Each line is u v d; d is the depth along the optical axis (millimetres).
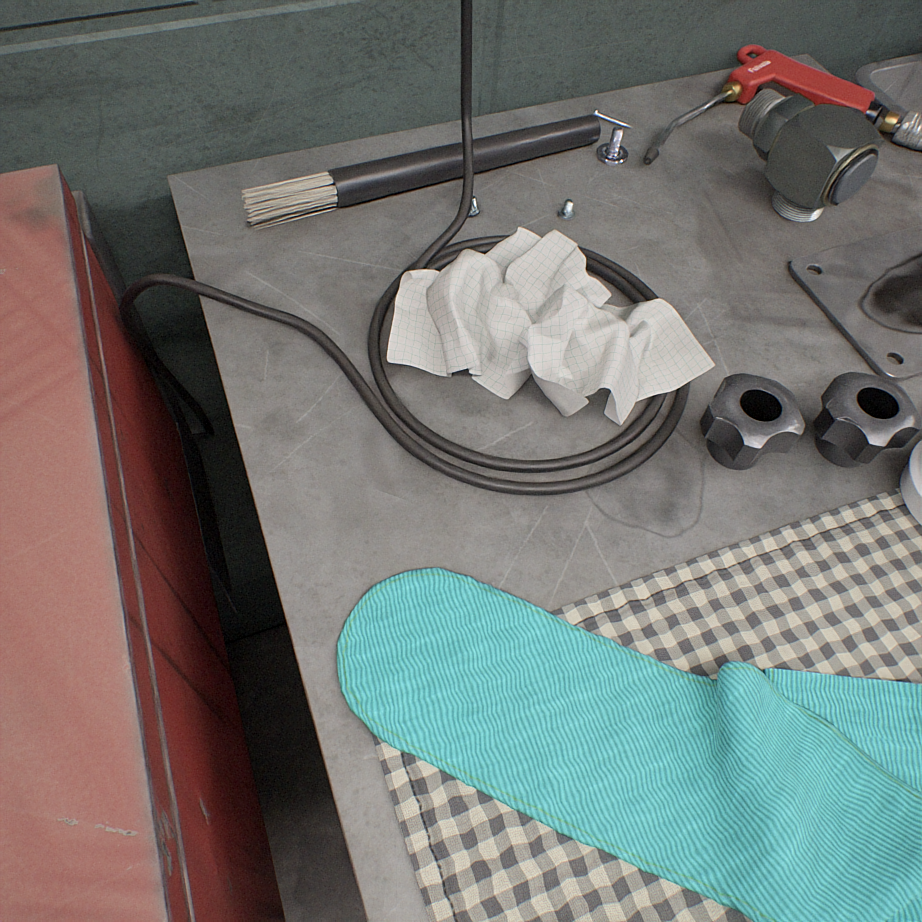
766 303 486
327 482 398
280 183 499
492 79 587
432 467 402
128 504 356
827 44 681
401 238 508
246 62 505
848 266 502
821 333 473
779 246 518
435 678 336
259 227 508
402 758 321
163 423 562
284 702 1204
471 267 423
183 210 515
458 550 379
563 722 328
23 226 409
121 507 339
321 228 510
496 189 541
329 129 567
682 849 302
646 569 377
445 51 551
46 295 381
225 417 791
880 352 459
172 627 373
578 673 341
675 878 296
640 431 418
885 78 664
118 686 273
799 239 523
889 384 399
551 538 384
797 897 280
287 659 1243
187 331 676
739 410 385
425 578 366
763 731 311
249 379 435
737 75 602
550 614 357
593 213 530
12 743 261
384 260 495
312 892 1059
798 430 383
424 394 433
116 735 264
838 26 669
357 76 542
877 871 289
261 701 1204
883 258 507
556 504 396
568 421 427
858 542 388
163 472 492
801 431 384
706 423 396
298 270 487
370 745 325
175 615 390
